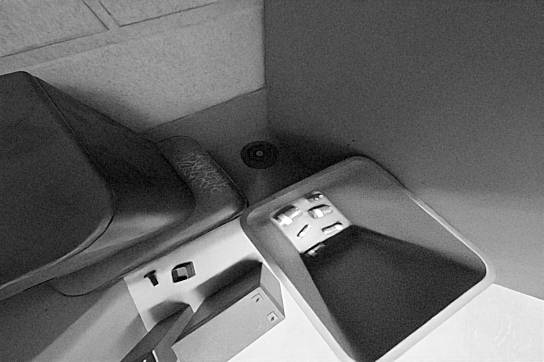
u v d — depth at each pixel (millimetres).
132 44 162
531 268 126
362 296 178
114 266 192
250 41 213
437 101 104
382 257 222
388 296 164
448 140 113
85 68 162
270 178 348
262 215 237
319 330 126
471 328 389
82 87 175
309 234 304
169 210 154
